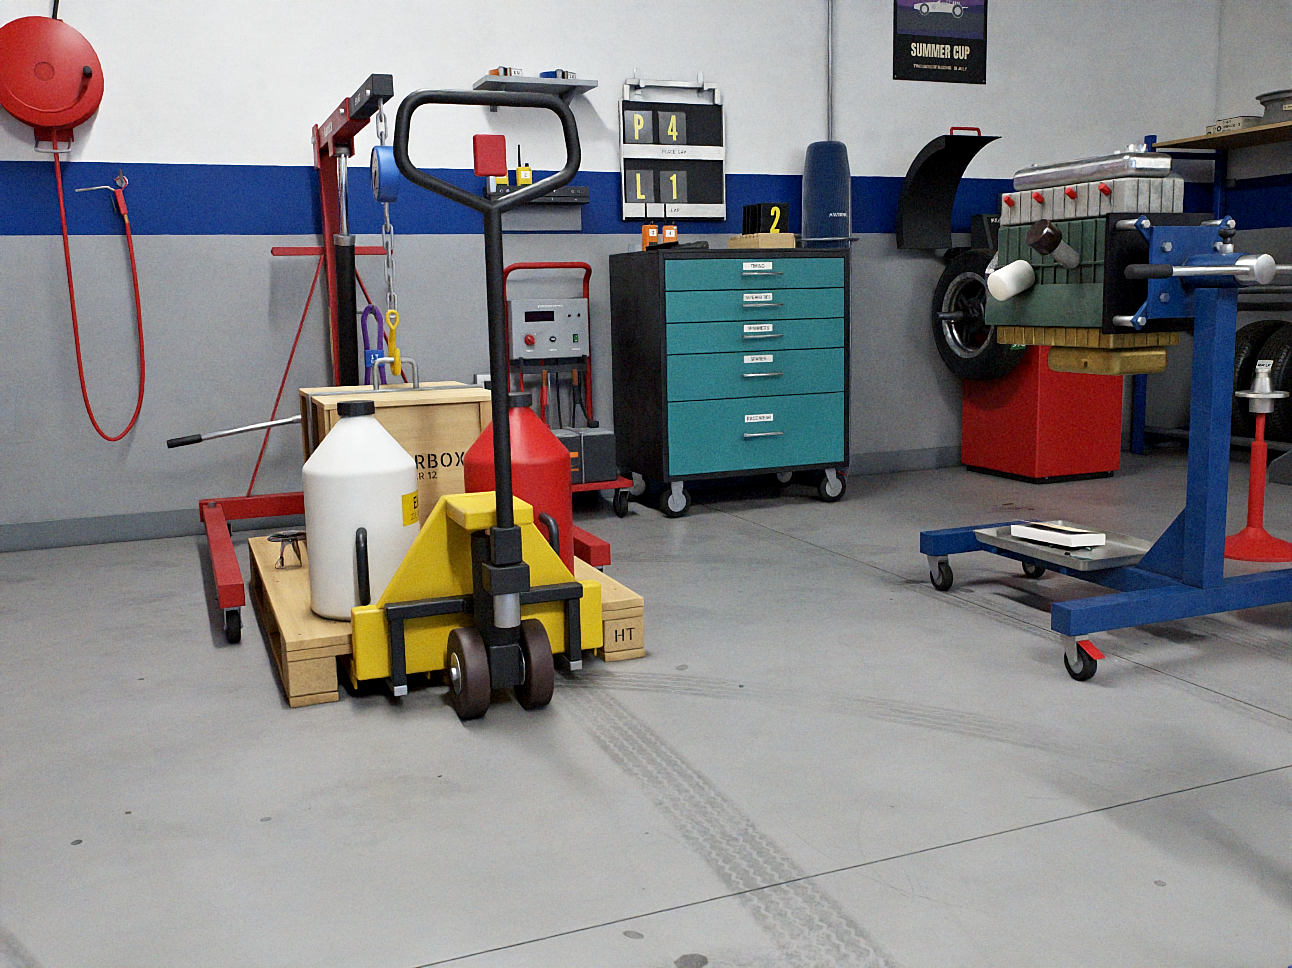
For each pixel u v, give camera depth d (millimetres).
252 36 4218
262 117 4265
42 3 3962
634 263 4496
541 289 4738
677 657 2759
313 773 2127
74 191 4071
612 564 3731
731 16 4889
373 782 2081
